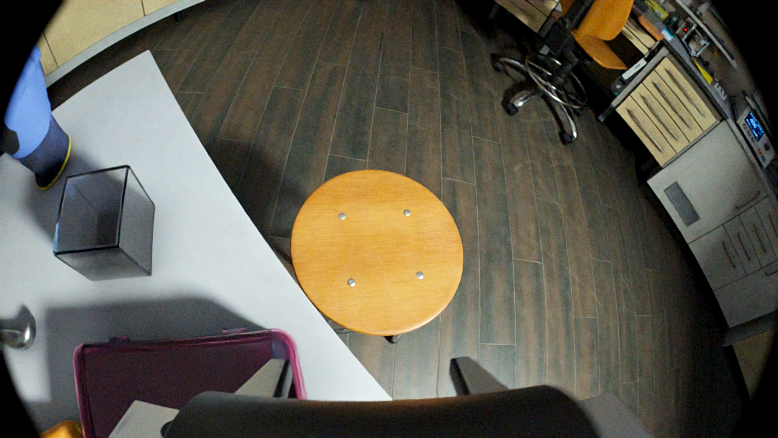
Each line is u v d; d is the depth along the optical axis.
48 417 0.193
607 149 1.817
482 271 1.289
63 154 0.288
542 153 1.624
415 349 1.124
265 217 1.177
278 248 1.148
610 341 1.310
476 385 0.103
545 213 1.475
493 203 1.422
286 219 1.192
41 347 0.219
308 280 0.608
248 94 1.361
